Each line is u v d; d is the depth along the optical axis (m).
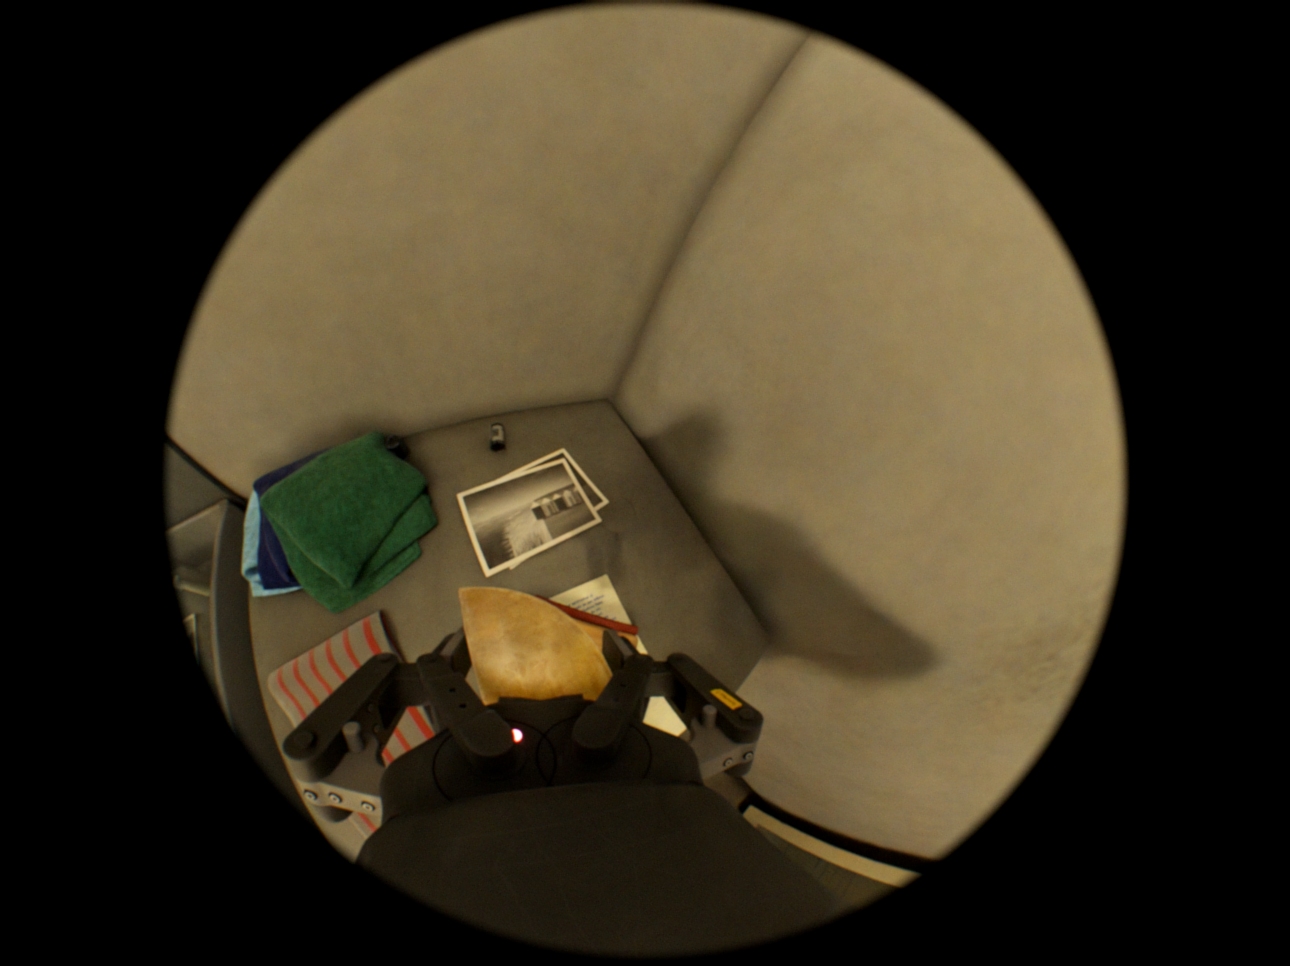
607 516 0.351
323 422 0.150
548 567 0.275
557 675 0.090
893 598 0.182
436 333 0.197
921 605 0.152
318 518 0.111
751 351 0.259
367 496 0.167
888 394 0.156
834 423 0.210
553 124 0.069
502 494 0.296
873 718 0.189
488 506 0.278
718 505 0.382
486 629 0.090
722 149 0.129
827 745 0.263
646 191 0.170
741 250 0.208
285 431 0.105
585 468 0.383
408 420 0.256
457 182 0.081
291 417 0.106
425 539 0.220
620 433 0.463
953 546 0.123
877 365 0.156
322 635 0.094
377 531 0.167
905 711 0.146
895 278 0.107
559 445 0.386
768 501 0.306
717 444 0.349
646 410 0.453
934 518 0.140
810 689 0.296
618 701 0.056
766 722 0.411
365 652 0.112
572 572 0.284
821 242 0.141
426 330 0.186
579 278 0.249
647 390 0.433
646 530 0.365
